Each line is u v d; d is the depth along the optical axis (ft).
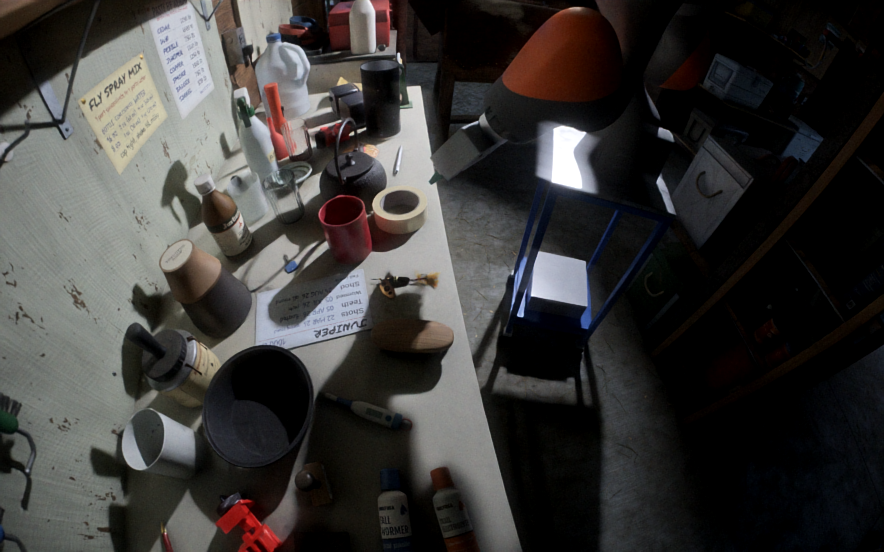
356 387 1.453
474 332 5.070
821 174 2.301
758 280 4.142
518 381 4.733
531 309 4.589
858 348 4.291
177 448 0.896
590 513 3.787
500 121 1.340
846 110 1.875
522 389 4.671
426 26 5.437
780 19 6.901
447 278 1.911
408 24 10.280
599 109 1.231
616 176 2.802
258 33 2.475
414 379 1.534
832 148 2.121
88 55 0.593
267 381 1.347
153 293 1.352
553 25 1.021
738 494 4.114
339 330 1.592
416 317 1.729
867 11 7.447
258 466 1.015
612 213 7.461
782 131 9.699
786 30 7.244
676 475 4.221
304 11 3.982
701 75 2.014
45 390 0.530
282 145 2.299
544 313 4.618
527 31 5.710
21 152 0.387
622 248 6.803
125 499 0.806
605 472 4.140
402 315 1.720
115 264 1.036
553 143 3.115
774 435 4.800
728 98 7.712
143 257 1.269
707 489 4.131
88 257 0.843
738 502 4.036
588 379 4.935
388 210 2.155
